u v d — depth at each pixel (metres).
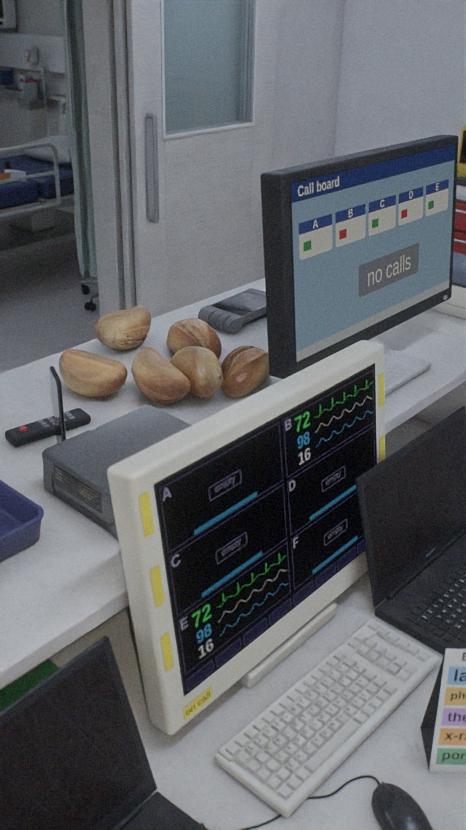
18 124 6.659
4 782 0.908
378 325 1.654
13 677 0.997
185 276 3.890
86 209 3.816
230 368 1.621
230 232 4.029
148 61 3.283
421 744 1.188
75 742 0.984
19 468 1.383
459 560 1.548
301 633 1.353
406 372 1.710
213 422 1.115
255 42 3.704
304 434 1.238
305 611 1.351
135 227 3.569
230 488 1.130
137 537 1.020
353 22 4.311
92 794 1.004
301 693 1.238
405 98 4.266
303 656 1.345
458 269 2.001
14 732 0.918
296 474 1.244
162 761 1.155
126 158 3.433
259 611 1.247
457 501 1.598
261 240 4.235
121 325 1.761
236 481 1.137
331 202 1.432
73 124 3.575
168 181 3.596
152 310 3.798
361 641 1.340
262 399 1.177
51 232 5.497
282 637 1.314
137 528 1.015
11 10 6.086
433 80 4.124
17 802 0.921
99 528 1.237
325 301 1.490
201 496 1.087
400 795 1.074
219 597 1.164
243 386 1.605
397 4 4.107
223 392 1.652
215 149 3.751
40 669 1.306
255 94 3.822
